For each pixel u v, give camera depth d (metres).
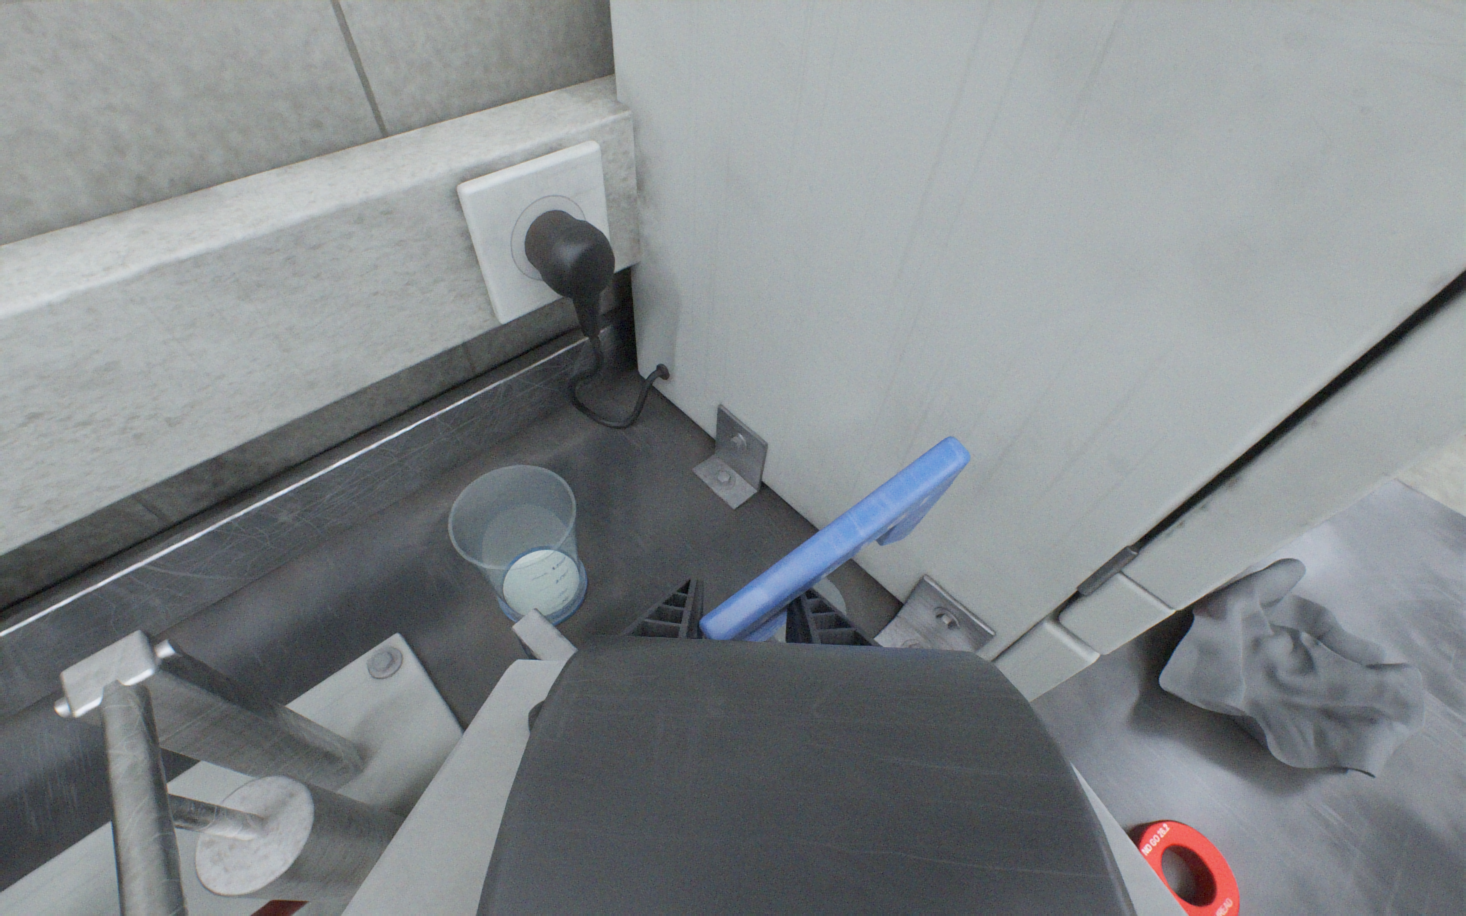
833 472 0.379
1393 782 0.363
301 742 0.273
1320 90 0.145
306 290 0.280
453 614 0.394
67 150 0.237
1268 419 0.189
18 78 0.218
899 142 0.231
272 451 0.373
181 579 0.363
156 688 0.201
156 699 0.204
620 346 0.507
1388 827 0.348
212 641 0.375
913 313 0.269
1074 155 0.190
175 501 0.351
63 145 0.235
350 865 0.244
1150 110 0.171
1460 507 1.670
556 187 0.326
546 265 0.318
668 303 0.419
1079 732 0.371
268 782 0.222
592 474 0.468
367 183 0.277
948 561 0.342
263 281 0.266
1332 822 0.348
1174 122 0.168
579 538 0.434
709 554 0.431
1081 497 0.254
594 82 0.357
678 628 0.135
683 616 0.140
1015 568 0.305
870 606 0.414
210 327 0.263
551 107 0.334
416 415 0.416
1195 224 0.177
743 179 0.303
